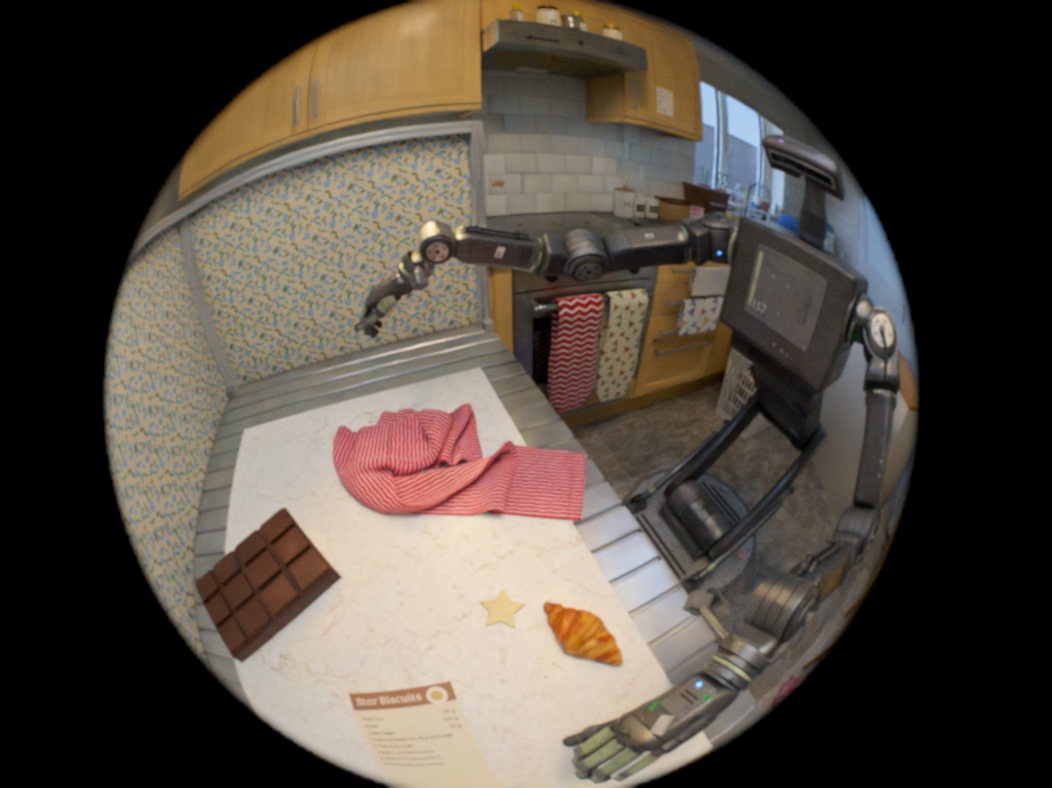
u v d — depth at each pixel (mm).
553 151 1392
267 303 772
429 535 530
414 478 598
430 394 806
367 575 468
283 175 601
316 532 520
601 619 395
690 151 1548
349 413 759
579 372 1332
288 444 679
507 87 1129
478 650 387
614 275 1224
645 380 1631
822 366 439
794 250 429
